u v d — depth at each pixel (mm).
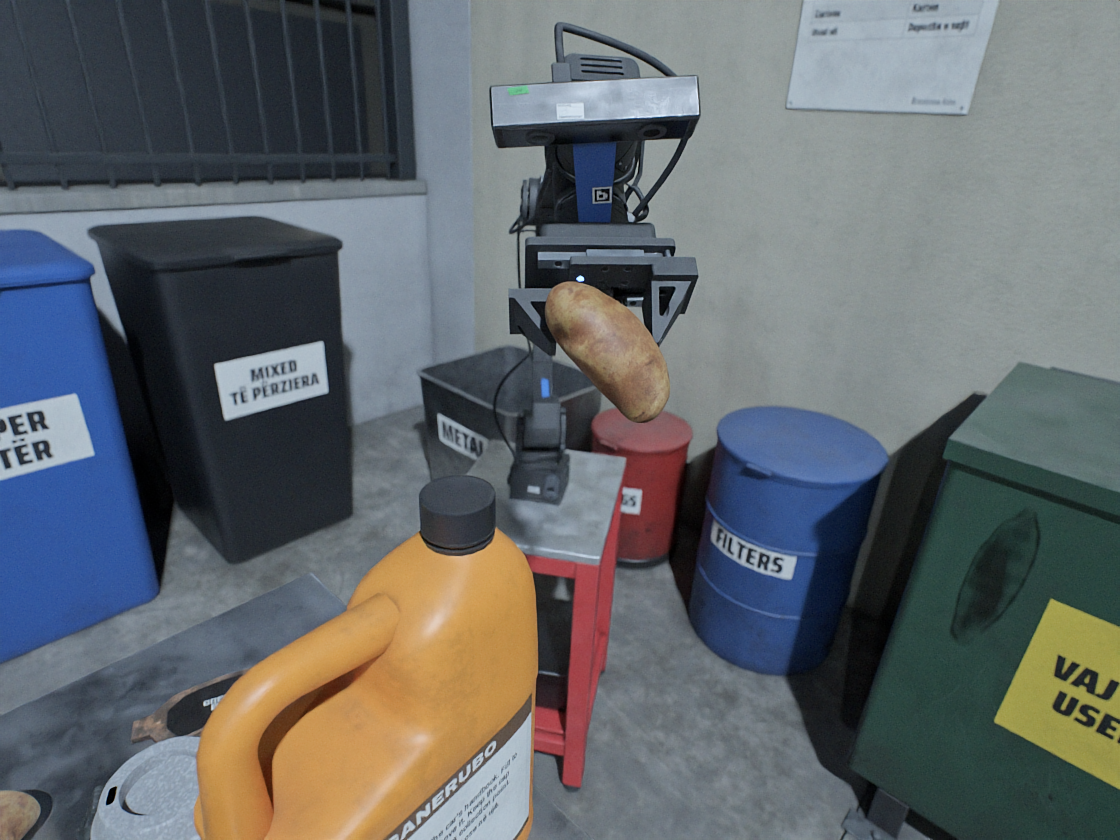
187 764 397
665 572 1994
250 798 291
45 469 1457
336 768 328
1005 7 1273
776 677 1628
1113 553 880
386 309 2746
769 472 1408
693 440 2115
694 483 2163
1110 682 926
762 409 1688
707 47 1706
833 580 1524
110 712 563
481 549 362
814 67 1537
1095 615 916
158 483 2050
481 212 2503
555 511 1179
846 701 1568
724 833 1256
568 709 1219
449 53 2375
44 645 1590
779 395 1856
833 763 1409
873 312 1611
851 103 1505
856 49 1466
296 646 304
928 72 1385
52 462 1462
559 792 1316
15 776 507
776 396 1864
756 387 1900
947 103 1378
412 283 2800
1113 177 1235
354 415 2798
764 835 1256
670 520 1974
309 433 1933
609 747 1419
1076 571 916
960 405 1534
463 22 2282
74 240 1881
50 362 1393
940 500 1021
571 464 1343
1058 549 924
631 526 1935
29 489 1448
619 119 374
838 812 1307
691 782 1352
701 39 1711
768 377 1864
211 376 1659
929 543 1050
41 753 525
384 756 332
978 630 1034
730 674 1630
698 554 1752
